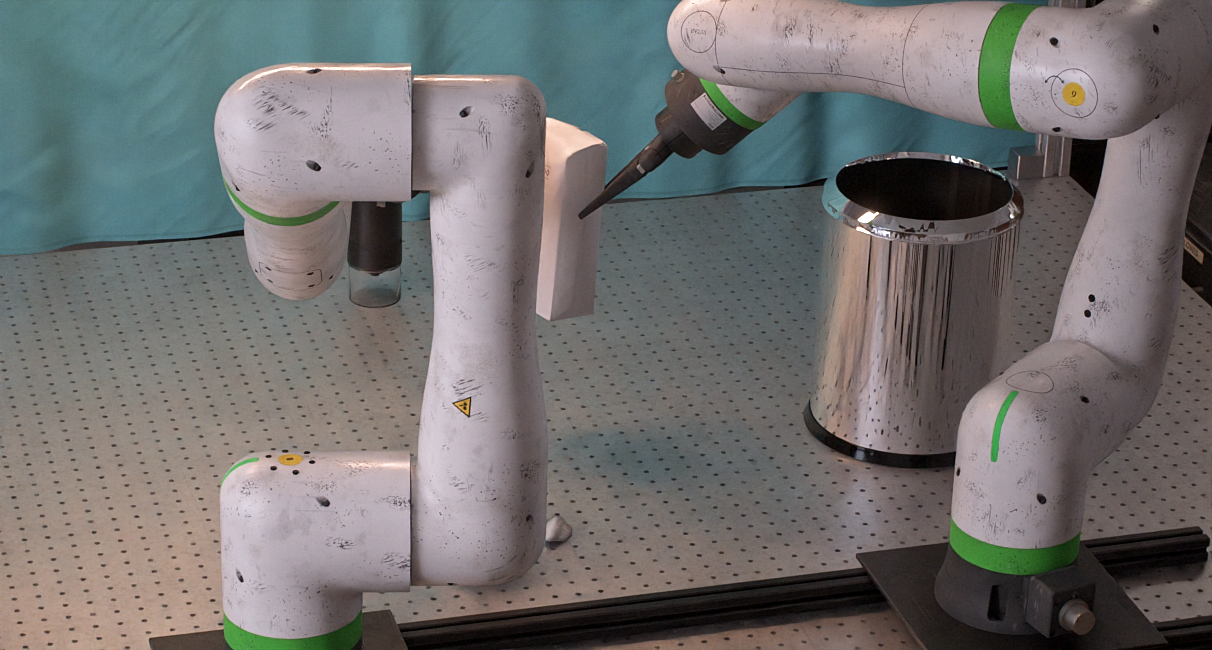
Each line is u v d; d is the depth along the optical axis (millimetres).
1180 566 3409
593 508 3490
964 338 3545
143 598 3281
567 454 3606
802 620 3281
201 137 4081
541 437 2928
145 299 3954
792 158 4340
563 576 3350
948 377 3560
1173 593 3355
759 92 3312
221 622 3241
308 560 2927
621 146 4263
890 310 3527
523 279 2836
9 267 4030
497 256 2808
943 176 3682
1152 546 3388
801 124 4322
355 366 3798
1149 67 2937
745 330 3924
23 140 4005
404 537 2926
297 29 4055
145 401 3696
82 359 3793
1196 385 3819
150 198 4098
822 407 3647
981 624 3201
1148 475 3601
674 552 3405
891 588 3274
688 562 3386
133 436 3614
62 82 4000
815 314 3973
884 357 3553
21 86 3975
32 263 4044
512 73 4164
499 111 2756
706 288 4036
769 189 4506
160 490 3497
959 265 3500
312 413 3681
